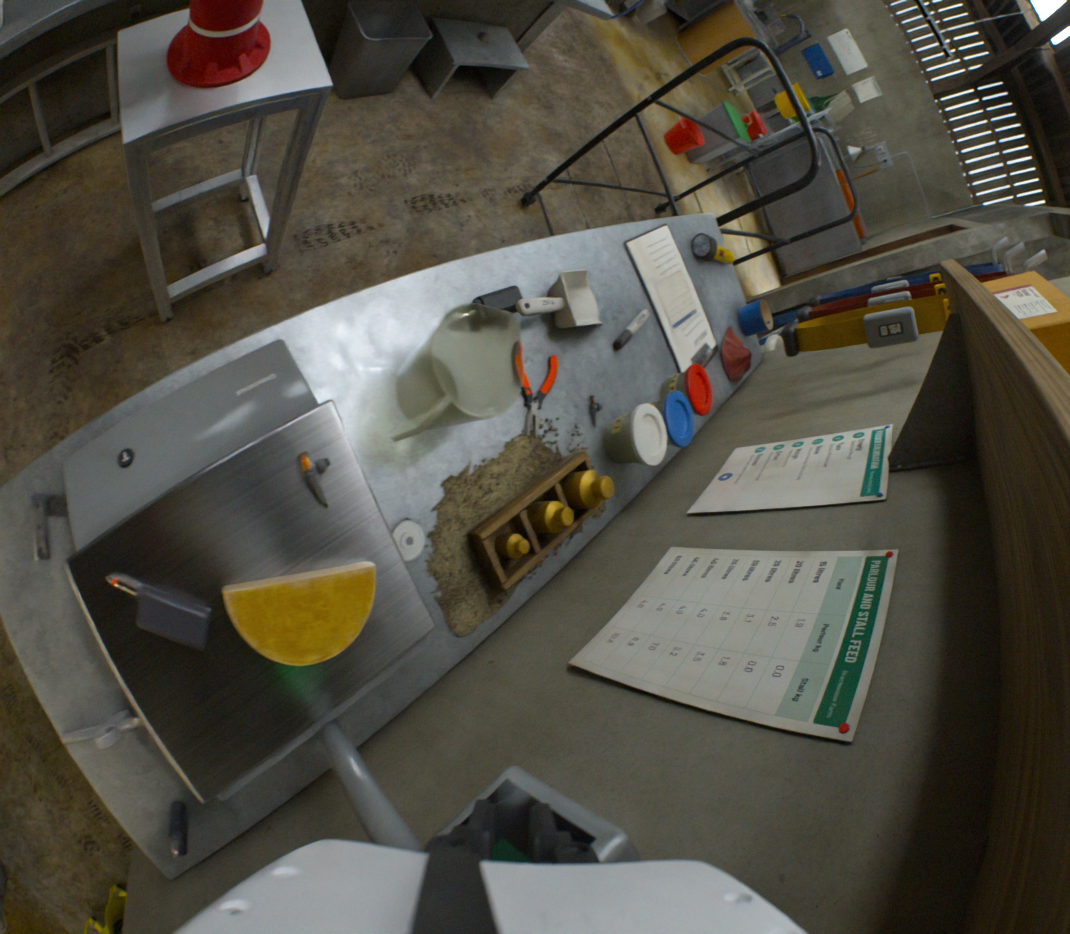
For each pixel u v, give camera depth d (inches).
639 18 123.59
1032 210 53.47
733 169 82.50
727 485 25.58
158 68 15.60
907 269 86.77
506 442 24.95
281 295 48.26
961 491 12.78
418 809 13.35
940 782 5.57
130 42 13.53
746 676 12.58
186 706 10.71
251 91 20.32
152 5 21.39
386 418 20.80
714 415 39.85
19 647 8.44
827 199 130.11
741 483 24.87
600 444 29.64
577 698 15.92
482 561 22.83
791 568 15.96
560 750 13.78
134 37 13.64
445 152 65.11
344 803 14.63
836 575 14.03
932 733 6.78
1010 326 5.61
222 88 18.96
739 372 42.64
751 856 7.35
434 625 16.94
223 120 20.31
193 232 40.79
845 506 17.44
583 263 30.61
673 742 11.93
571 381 28.56
